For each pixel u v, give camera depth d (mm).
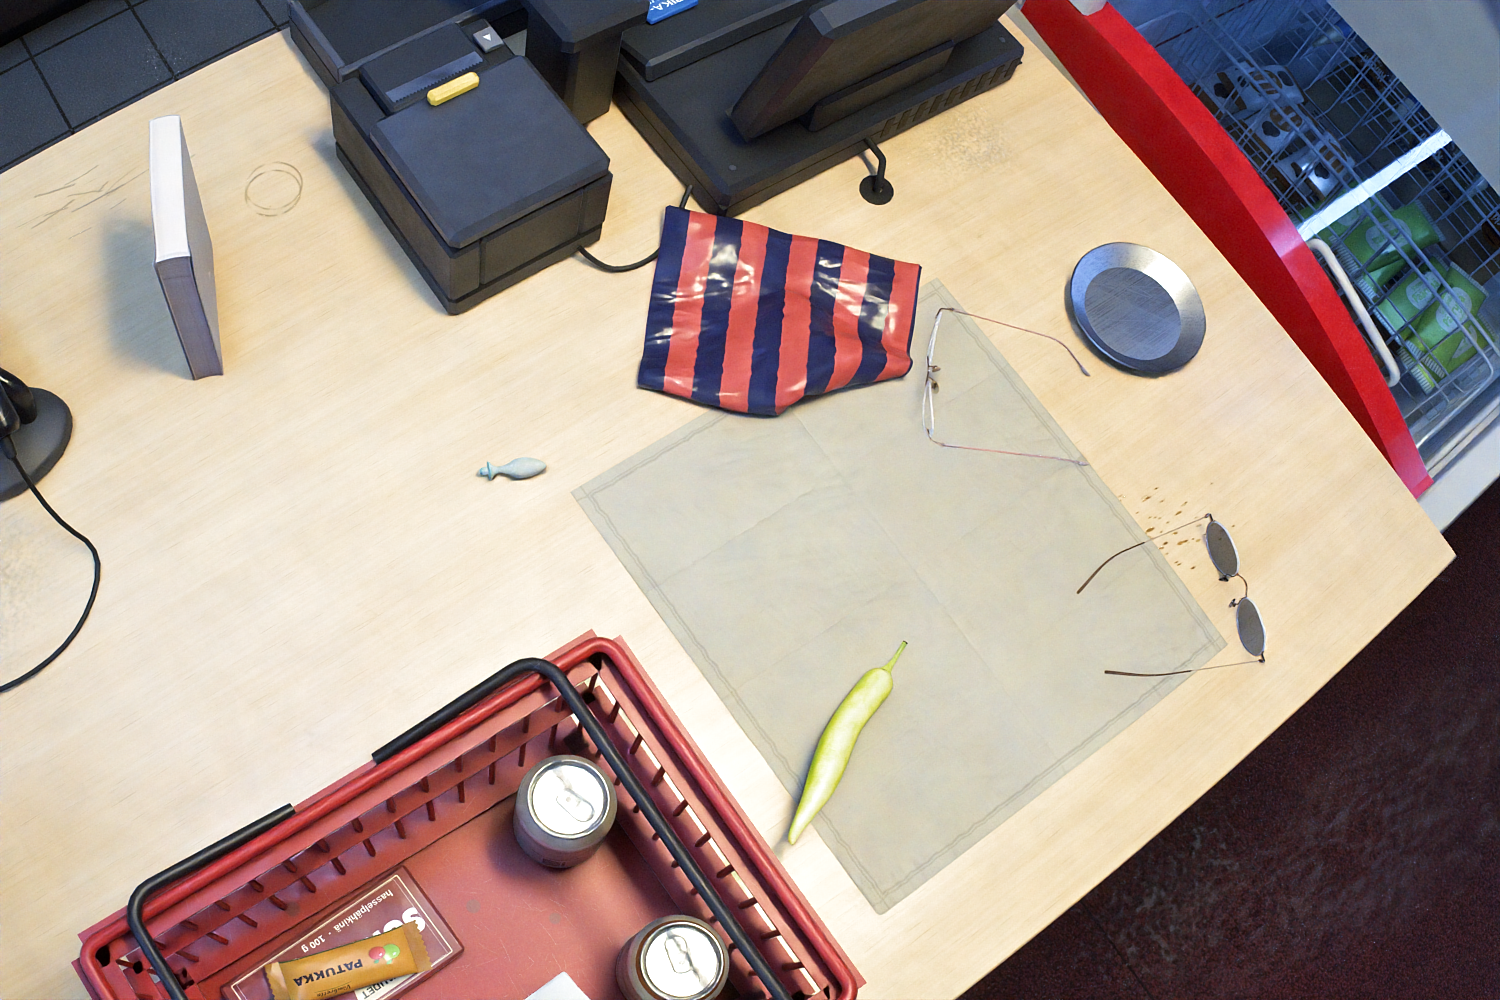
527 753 1052
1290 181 1720
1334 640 1202
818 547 1160
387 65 1137
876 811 1090
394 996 976
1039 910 1080
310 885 973
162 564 1077
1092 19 1361
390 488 1126
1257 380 1286
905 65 1230
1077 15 1366
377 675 1072
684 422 1183
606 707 994
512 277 1187
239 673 1057
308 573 1092
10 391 1035
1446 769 2188
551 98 1134
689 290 1221
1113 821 1114
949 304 1260
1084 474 1219
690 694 1103
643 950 914
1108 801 1120
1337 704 2200
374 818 943
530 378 1177
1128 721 1145
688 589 1131
